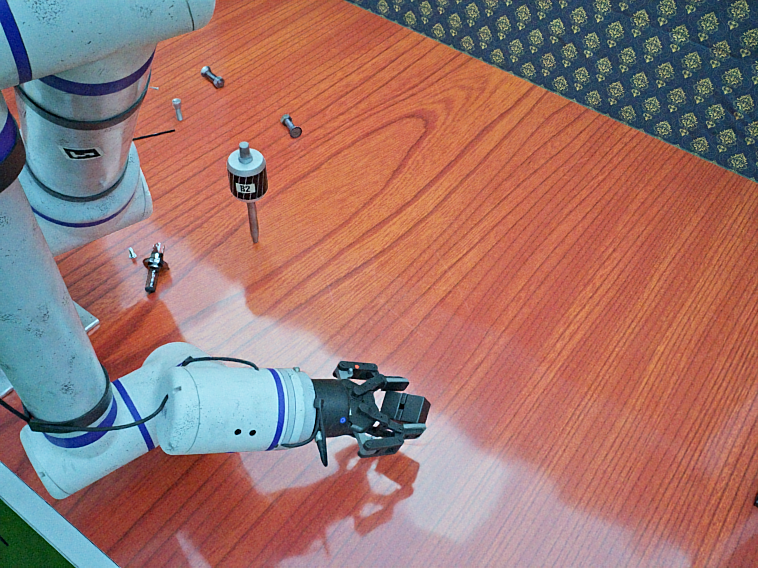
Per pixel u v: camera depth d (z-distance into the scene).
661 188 1.478
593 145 1.554
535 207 1.417
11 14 0.452
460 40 1.733
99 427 0.775
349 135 1.522
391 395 1.007
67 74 0.557
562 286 1.289
